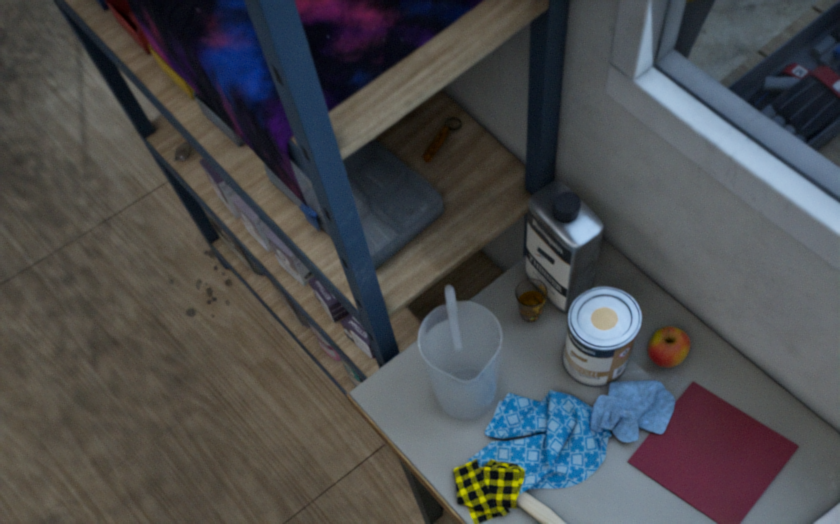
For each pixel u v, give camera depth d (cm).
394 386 115.1
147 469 205.8
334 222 95.0
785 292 98.3
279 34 71.6
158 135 181.6
